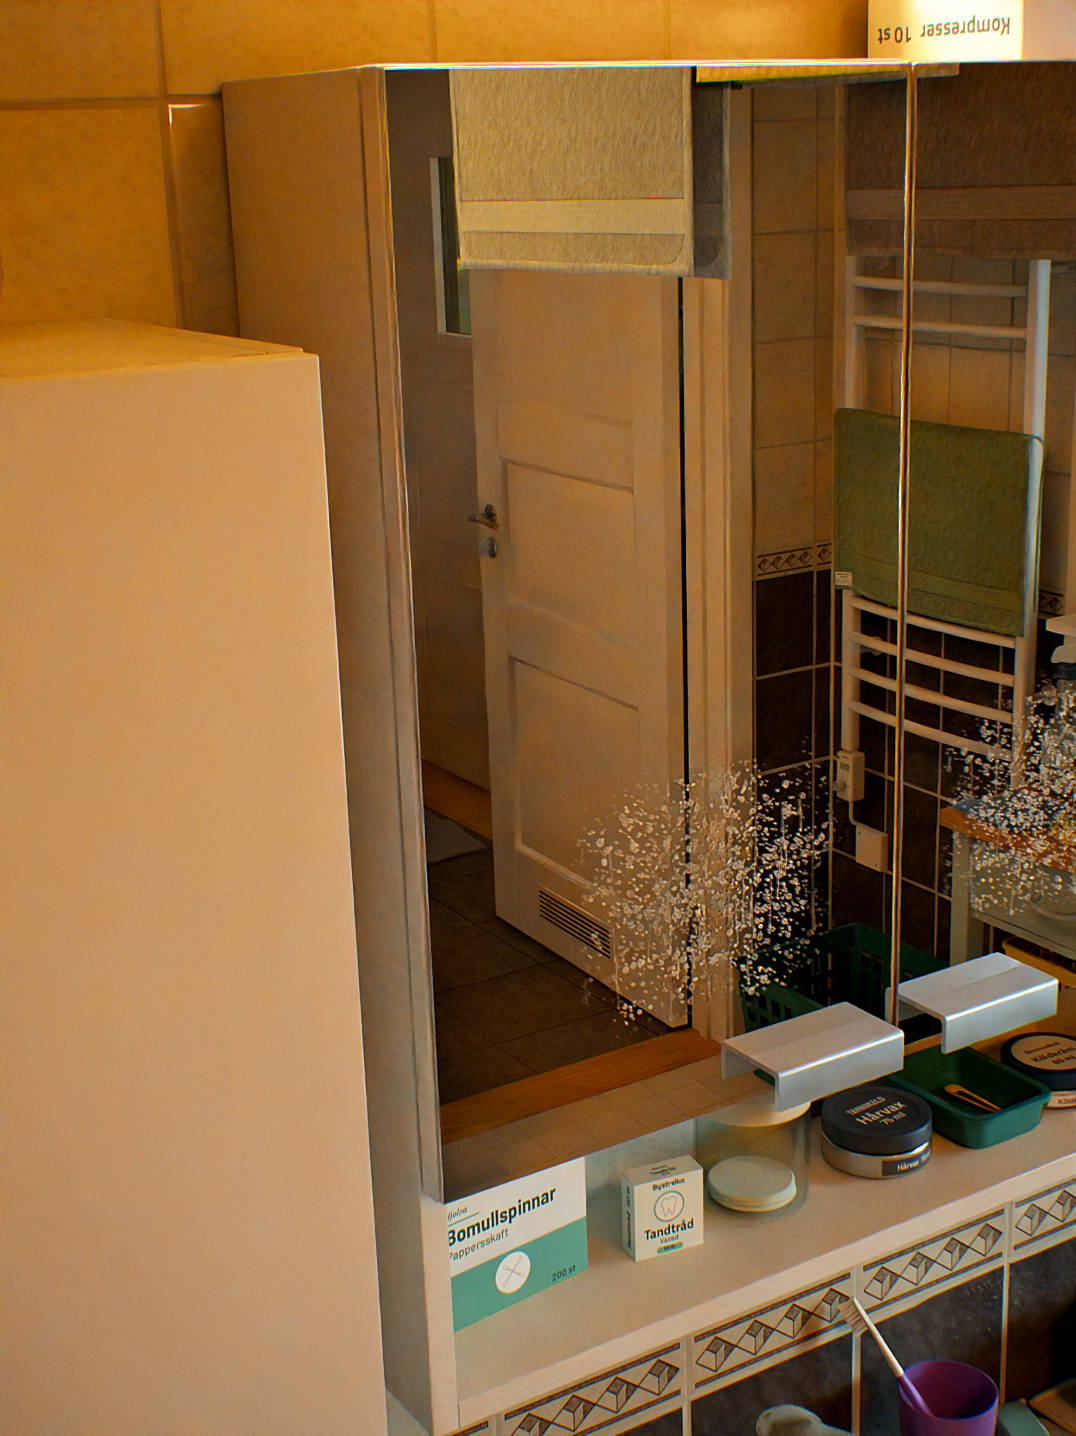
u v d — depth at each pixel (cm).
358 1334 88.7
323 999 83.8
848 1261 119.9
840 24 117.7
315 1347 87.6
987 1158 129.1
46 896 76.0
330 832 82.1
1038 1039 139.3
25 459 71.8
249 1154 83.5
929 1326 148.8
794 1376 141.9
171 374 74.0
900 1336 147.3
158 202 97.9
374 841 98.3
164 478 74.8
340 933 83.5
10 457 71.5
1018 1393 156.4
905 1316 147.1
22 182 94.1
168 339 84.1
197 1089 81.5
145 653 75.9
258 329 99.2
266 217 96.1
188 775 78.1
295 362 76.6
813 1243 119.9
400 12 102.5
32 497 72.2
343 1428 89.4
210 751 78.4
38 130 94.0
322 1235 86.5
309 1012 83.5
